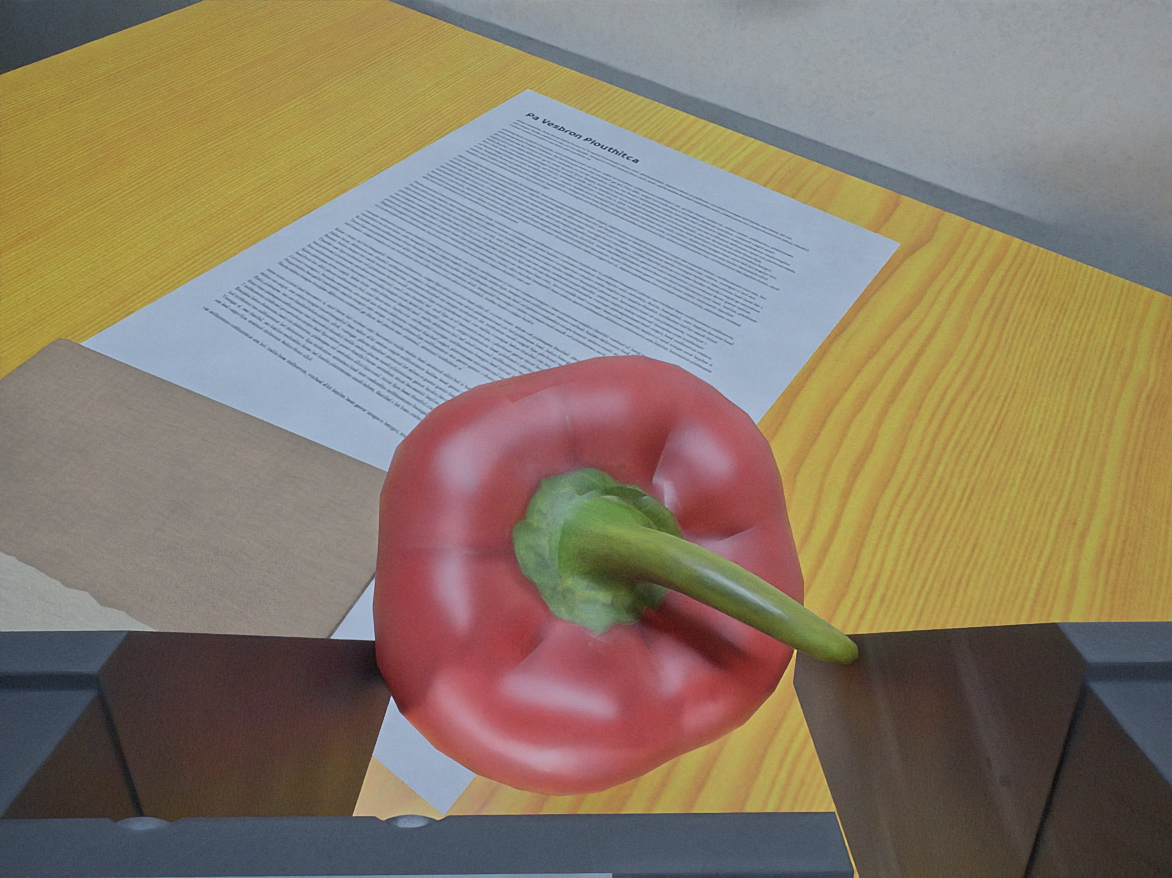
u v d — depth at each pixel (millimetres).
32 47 1162
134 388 391
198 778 80
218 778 84
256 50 629
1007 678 76
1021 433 412
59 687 64
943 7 505
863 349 447
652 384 147
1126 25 461
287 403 395
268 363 412
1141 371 449
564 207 517
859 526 368
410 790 283
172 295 440
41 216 479
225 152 534
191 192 503
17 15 1130
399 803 280
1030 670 72
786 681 317
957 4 500
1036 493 387
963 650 85
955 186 568
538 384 146
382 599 134
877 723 112
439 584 130
